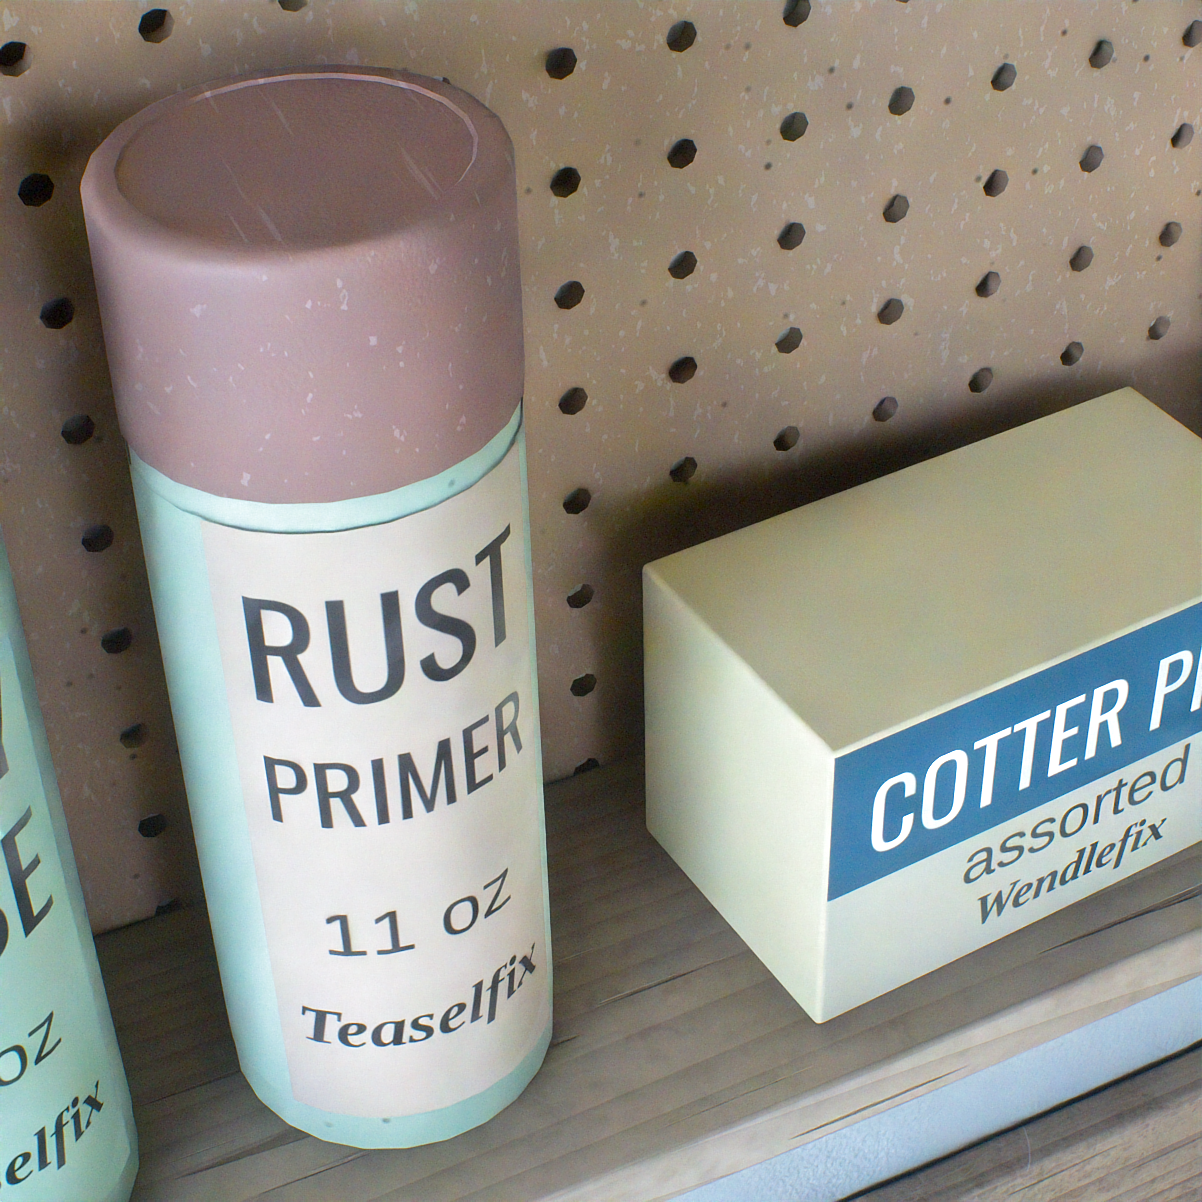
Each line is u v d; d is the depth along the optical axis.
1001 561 0.488
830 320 0.511
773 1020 0.490
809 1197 0.751
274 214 0.353
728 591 0.482
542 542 0.510
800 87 0.473
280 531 0.372
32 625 0.463
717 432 0.514
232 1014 0.465
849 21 0.469
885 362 0.525
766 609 0.477
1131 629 0.470
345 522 0.371
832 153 0.486
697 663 0.481
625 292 0.482
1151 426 0.525
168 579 0.392
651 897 0.519
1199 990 0.788
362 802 0.406
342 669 0.388
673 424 0.508
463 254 0.355
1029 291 0.532
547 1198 0.455
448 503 0.378
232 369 0.353
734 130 0.472
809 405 0.522
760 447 0.522
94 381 0.439
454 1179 0.459
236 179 0.362
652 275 0.483
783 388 0.516
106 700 0.481
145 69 0.409
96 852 0.502
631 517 0.517
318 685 0.390
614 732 0.552
